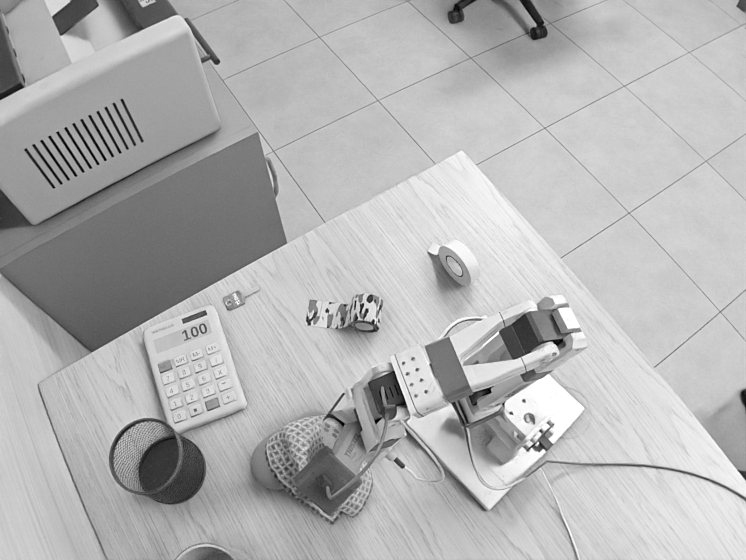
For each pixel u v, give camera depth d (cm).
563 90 197.6
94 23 80.6
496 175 180.1
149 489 66.2
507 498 65.7
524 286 78.5
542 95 196.4
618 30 213.8
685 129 189.5
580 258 166.0
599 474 66.6
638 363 73.1
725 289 160.5
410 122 190.7
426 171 87.8
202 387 71.0
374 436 50.3
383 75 201.3
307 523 64.8
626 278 162.7
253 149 93.4
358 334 75.7
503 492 64.9
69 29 76.8
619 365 73.0
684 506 64.4
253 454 66.1
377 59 205.2
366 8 219.3
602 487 65.9
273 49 208.8
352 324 73.9
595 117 191.6
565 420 68.6
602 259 165.7
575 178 179.4
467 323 76.2
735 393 145.8
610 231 170.2
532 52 206.8
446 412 69.4
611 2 222.3
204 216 99.3
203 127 87.5
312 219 173.3
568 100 195.3
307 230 171.5
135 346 75.2
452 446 67.5
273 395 72.0
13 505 49.7
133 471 67.5
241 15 219.0
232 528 64.5
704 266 164.2
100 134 77.0
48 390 72.3
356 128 189.7
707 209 173.8
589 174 180.2
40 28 78.8
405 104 194.5
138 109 77.7
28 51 77.6
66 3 83.0
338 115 192.6
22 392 67.0
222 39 212.4
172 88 78.4
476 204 84.9
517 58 205.2
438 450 67.3
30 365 74.6
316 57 206.2
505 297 77.8
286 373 73.3
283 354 74.5
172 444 68.8
